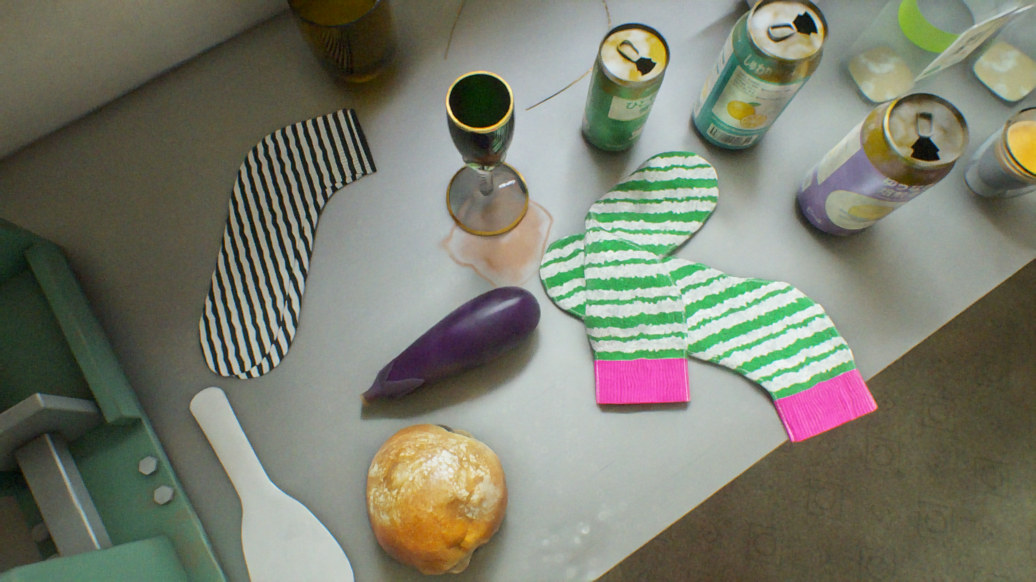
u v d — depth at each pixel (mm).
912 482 1228
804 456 1241
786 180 523
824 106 541
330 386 479
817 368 471
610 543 450
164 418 473
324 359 484
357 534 452
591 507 456
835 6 567
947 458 1240
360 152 525
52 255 484
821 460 1239
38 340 480
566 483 461
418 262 505
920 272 502
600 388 471
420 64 551
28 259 470
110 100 545
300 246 506
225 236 507
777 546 1198
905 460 1239
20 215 515
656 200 509
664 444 468
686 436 469
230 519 454
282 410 474
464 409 475
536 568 446
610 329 467
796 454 1242
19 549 449
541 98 543
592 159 528
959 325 1309
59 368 475
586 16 564
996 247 508
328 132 529
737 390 478
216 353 482
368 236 510
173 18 514
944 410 1264
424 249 507
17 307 487
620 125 479
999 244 508
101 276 502
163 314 494
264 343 483
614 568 1188
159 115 539
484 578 444
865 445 1246
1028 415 1261
